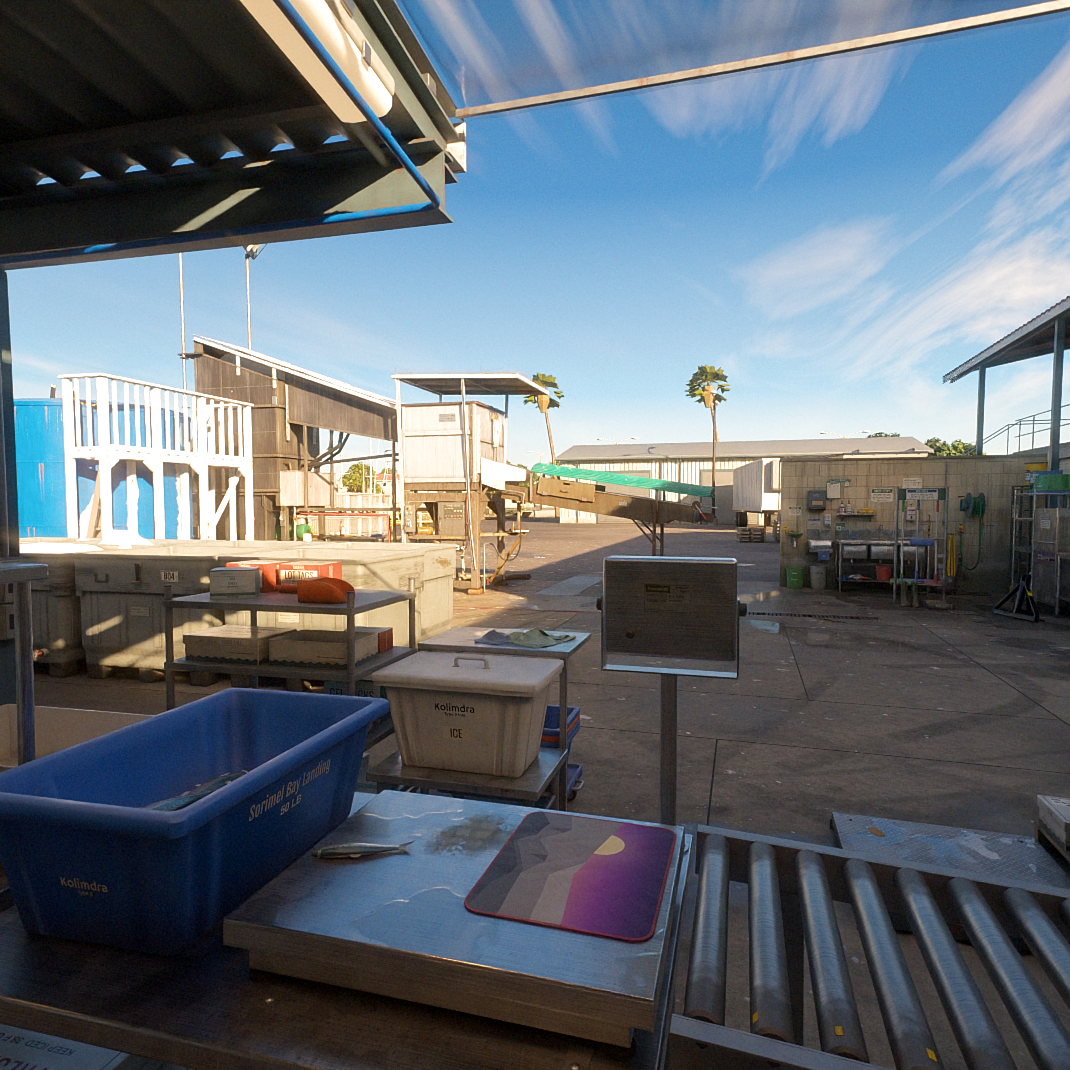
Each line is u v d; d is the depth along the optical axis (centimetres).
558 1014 88.6
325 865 114.2
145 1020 93.7
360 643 311.2
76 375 924.3
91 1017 94.6
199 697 563.7
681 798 369.1
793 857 123.2
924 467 1237.7
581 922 98.1
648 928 96.8
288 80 198.7
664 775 137.2
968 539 1224.5
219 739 157.0
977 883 115.5
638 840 121.7
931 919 103.1
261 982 100.3
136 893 105.1
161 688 592.0
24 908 111.2
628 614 135.8
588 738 462.5
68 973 103.2
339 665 303.2
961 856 294.4
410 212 181.4
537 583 1363.7
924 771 408.9
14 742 182.9
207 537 1093.9
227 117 204.0
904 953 244.9
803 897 108.8
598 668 658.6
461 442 1192.2
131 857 103.9
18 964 105.4
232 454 1148.6
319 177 199.2
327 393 1300.0
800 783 389.8
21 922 115.8
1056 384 1575.2
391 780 290.6
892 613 994.2
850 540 1261.0
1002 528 1209.9
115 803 131.0
